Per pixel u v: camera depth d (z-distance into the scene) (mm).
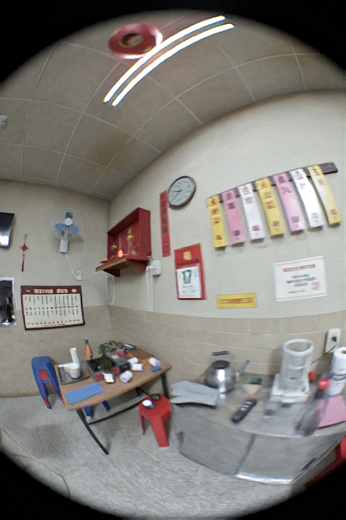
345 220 398
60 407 772
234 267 852
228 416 394
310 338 512
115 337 1912
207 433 393
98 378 793
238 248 838
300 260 595
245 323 782
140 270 1344
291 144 543
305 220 569
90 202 1936
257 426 286
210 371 661
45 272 1350
